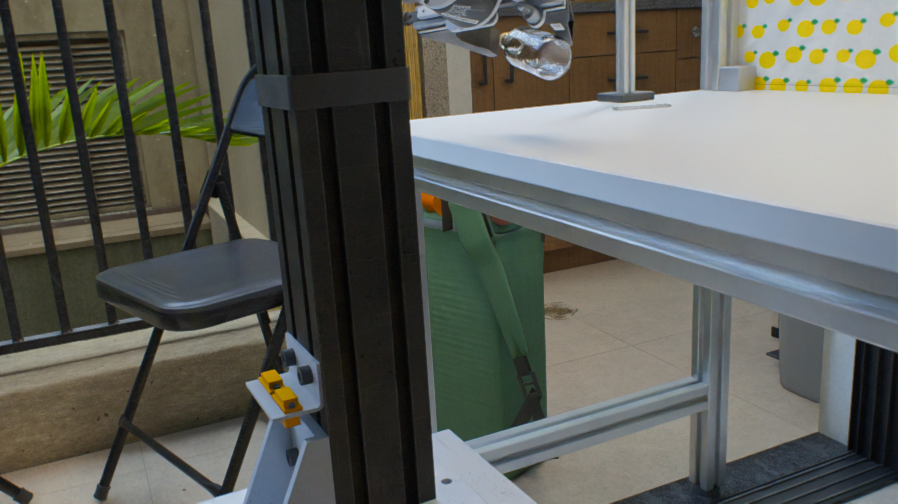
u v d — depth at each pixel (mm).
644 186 557
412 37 1804
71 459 1704
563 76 2613
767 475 1480
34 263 5005
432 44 1866
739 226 484
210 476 1602
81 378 1691
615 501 1427
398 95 404
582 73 2641
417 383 446
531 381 1500
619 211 604
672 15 2746
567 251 2851
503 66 2513
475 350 1470
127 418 1539
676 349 2094
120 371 1722
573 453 1606
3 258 1686
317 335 413
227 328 1932
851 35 1074
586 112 1040
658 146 702
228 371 1822
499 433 1235
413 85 1823
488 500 604
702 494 1425
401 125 410
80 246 5077
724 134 753
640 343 2149
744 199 477
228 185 1853
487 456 1185
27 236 5123
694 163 604
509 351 1446
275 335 1286
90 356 1808
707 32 1252
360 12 388
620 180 580
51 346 1882
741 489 1440
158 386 1762
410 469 466
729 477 1480
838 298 449
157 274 1408
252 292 1270
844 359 1542
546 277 2784
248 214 4602
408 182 418
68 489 1585
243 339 1848
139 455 1704
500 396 1462
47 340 1752
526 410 1404
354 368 434
